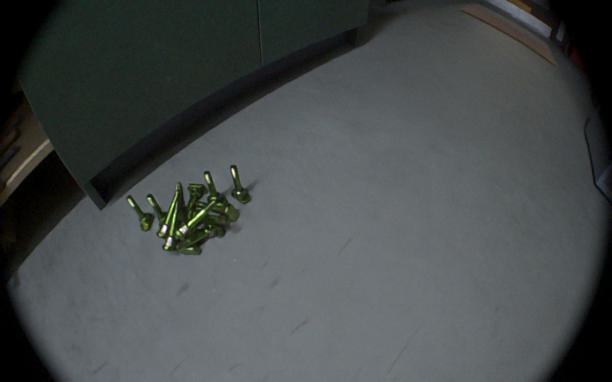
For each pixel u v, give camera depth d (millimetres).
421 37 881
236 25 412
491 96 659
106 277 341
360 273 363
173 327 309
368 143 510
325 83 631
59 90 236
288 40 529
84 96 275
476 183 459
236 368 284
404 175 466
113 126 342
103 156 352
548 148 541
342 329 318
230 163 477
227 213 385
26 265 325
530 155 516
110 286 333
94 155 337
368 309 333
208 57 413
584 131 638
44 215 398
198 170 468
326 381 277
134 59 310
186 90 419
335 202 432
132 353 278
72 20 195
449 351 288
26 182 451
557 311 290
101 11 222
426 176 466
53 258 345
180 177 458
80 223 394
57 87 231
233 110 567
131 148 450
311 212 421
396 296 342
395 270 365
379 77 659
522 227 399
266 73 624
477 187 453
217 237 393
